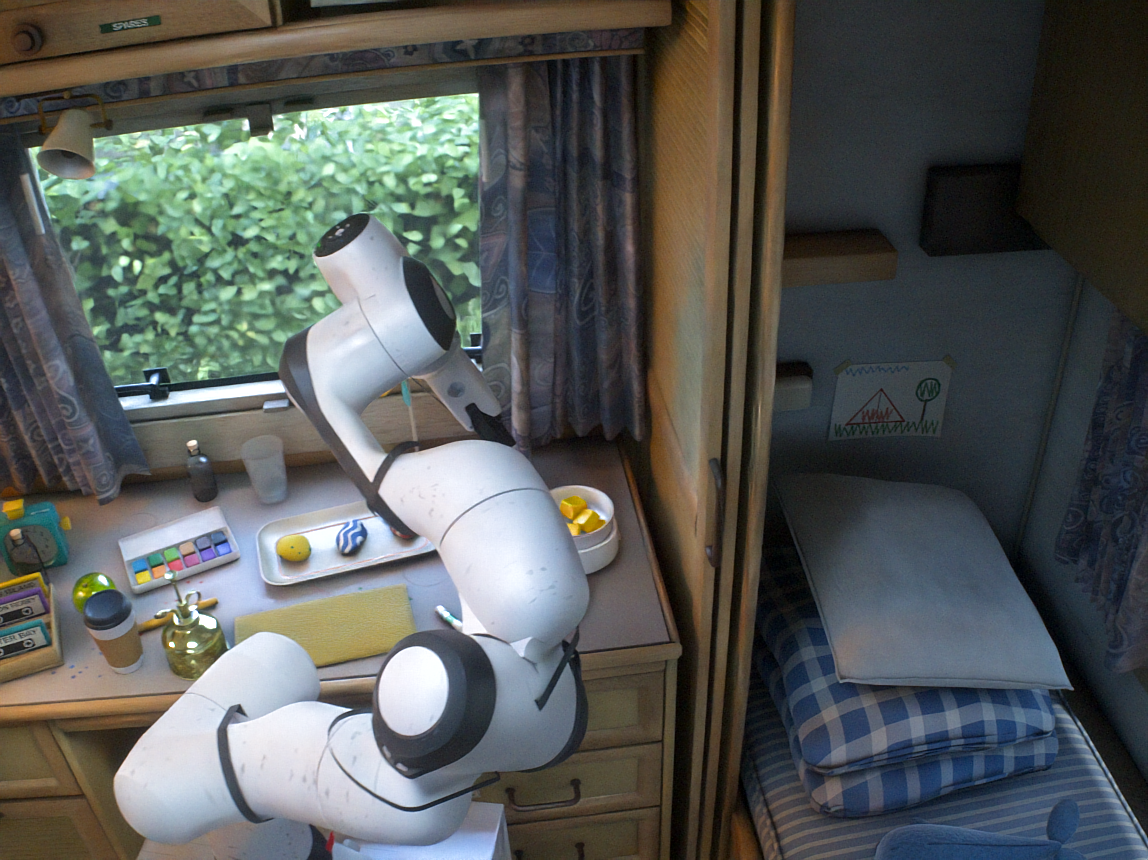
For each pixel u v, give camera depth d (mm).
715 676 1456
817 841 1498
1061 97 1406
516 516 889
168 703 1329
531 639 873
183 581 1513
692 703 1502
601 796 1583
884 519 1603
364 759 882
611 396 1643
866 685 1508
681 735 1683
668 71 1258
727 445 1241
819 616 1630
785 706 1629
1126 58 1240
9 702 1323
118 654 1333
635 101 1452
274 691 1044
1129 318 1379
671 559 1619
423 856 1301
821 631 1608
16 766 1410
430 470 935
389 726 815
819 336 1737
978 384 1833
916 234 1652
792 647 1592
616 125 1405
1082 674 1846
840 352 1759
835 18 1442
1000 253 1689
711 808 1629
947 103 1532
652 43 1331
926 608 1441
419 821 860
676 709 1710
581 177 1437
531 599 859
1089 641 1815
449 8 1107
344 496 1665
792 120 1523
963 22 1463
